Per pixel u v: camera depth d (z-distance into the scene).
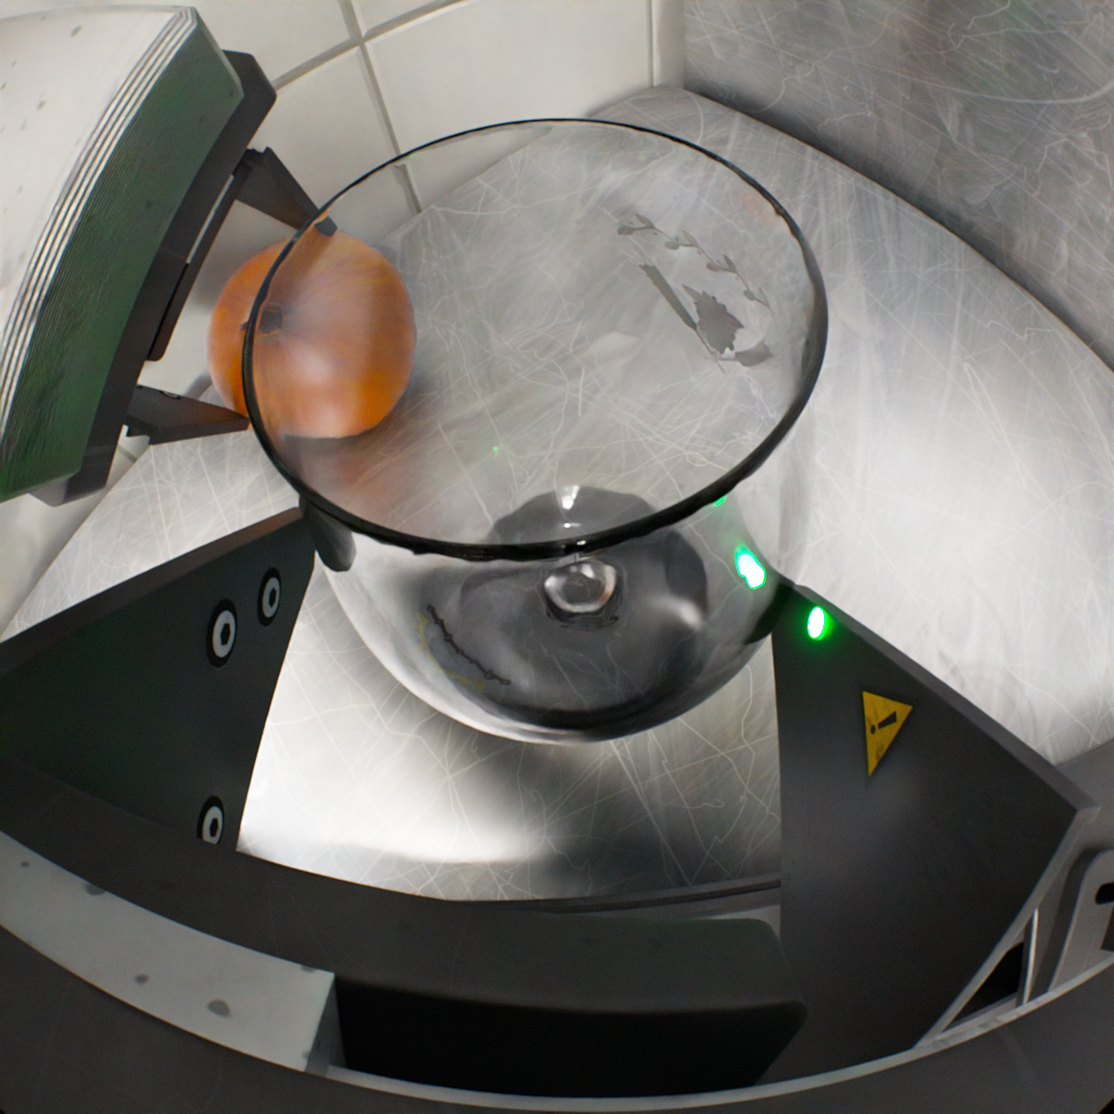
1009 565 0.190
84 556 0.232
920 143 0.235
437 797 0.185
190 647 0.058
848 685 0.075
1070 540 0.190
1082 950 0.091
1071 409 0.210
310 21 0.171
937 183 0.247
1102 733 0.161
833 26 0.210
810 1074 0.051
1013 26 0.127
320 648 0.206
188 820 0.058
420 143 0.267
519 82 0.275
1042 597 0.184
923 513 0.201
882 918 0.053
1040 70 0.137
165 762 0.053
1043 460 0.203
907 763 0.058
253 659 0.077
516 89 0.278
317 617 0.210
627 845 0.175
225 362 0.183
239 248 0.238
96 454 0.104
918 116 0.221
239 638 0.072
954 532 0.198
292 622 0.092
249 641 0.075
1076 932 0.095
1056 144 0.163
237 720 0.073
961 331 0.229
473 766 0.188
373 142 0.247
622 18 0.275
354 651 0.205
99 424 0.101
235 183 0.113
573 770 0.185
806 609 0.092
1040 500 0.197
